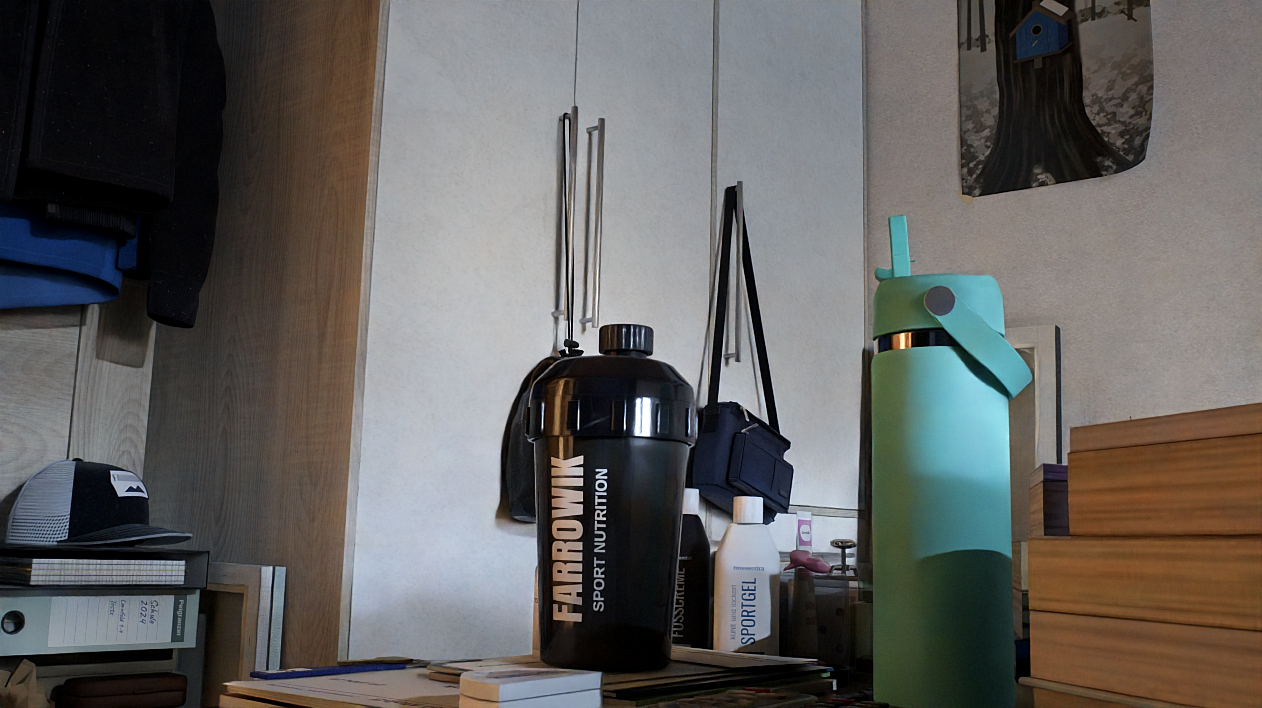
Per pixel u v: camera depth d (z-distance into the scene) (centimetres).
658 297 214.5
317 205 170.9
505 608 178.3
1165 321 236.0
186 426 184.8
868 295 279.5
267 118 182.7
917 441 61.5
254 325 176.7
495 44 186.4
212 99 181.6
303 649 158.5
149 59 164.1
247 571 161.0
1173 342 234.4
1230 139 232.8
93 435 183.3
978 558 60.1
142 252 176.7
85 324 183.7
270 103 182.8
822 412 257.5
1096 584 44.4
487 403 178.8
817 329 258.7
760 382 238.9
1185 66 240.3
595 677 57.5
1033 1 263.4
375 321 163.3
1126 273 242.2
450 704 58.2
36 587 144.8
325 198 169.9
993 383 62.0
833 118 272.4
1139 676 41.8
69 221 162.0
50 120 151.6
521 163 188.9
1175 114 240.3
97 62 157.7
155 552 170.6
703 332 224.7
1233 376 226.4
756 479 215.6
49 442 178.2
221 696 64.9
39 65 151.0
